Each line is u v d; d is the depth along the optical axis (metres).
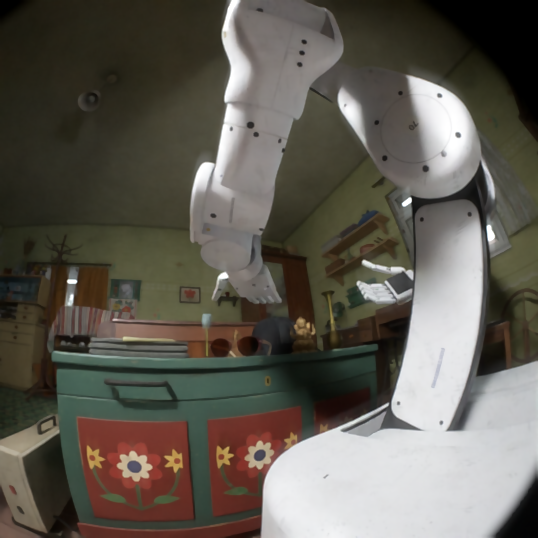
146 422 0.351
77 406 0.322
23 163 1.510
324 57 0.109
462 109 0.060
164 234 3.262
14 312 2.072
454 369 0.136
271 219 3.207
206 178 0.225
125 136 1.654
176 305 3.001
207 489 0.338
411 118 0.126
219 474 0.352
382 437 0.180
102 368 0.360
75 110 1.196
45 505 0.215
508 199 0.433
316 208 2.895
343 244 2.246
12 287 2.237
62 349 2.100
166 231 3.287
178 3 0.467
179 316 2.969
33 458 0.256
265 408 0.425
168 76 1.124
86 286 2.661
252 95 0.148
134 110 1.392
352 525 0.064
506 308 0.539
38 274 2.219
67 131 1.384
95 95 0.897
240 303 3.284
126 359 0.370
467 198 0.120
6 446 0.224
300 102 0.154
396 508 0.061
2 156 1.257
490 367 0.675
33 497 0.192
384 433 0.189
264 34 0.096
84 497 0.257
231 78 0.150
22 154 1.389
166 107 1.425
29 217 2.434
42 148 1.448
